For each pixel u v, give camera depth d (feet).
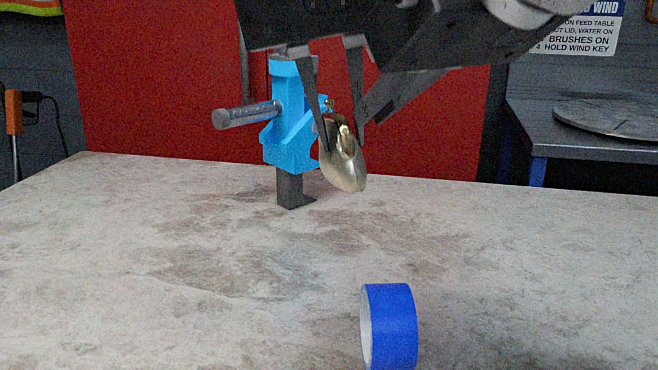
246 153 5.039
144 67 4.894
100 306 2.251
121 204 3.228
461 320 2.196
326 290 2.389
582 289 2.427
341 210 3.193
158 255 2.659
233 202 3.280
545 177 6.876
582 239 2.887
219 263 2.595
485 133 6.800
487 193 3.474
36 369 1.893
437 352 2.009
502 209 3.241
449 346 2.042
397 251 2.733
